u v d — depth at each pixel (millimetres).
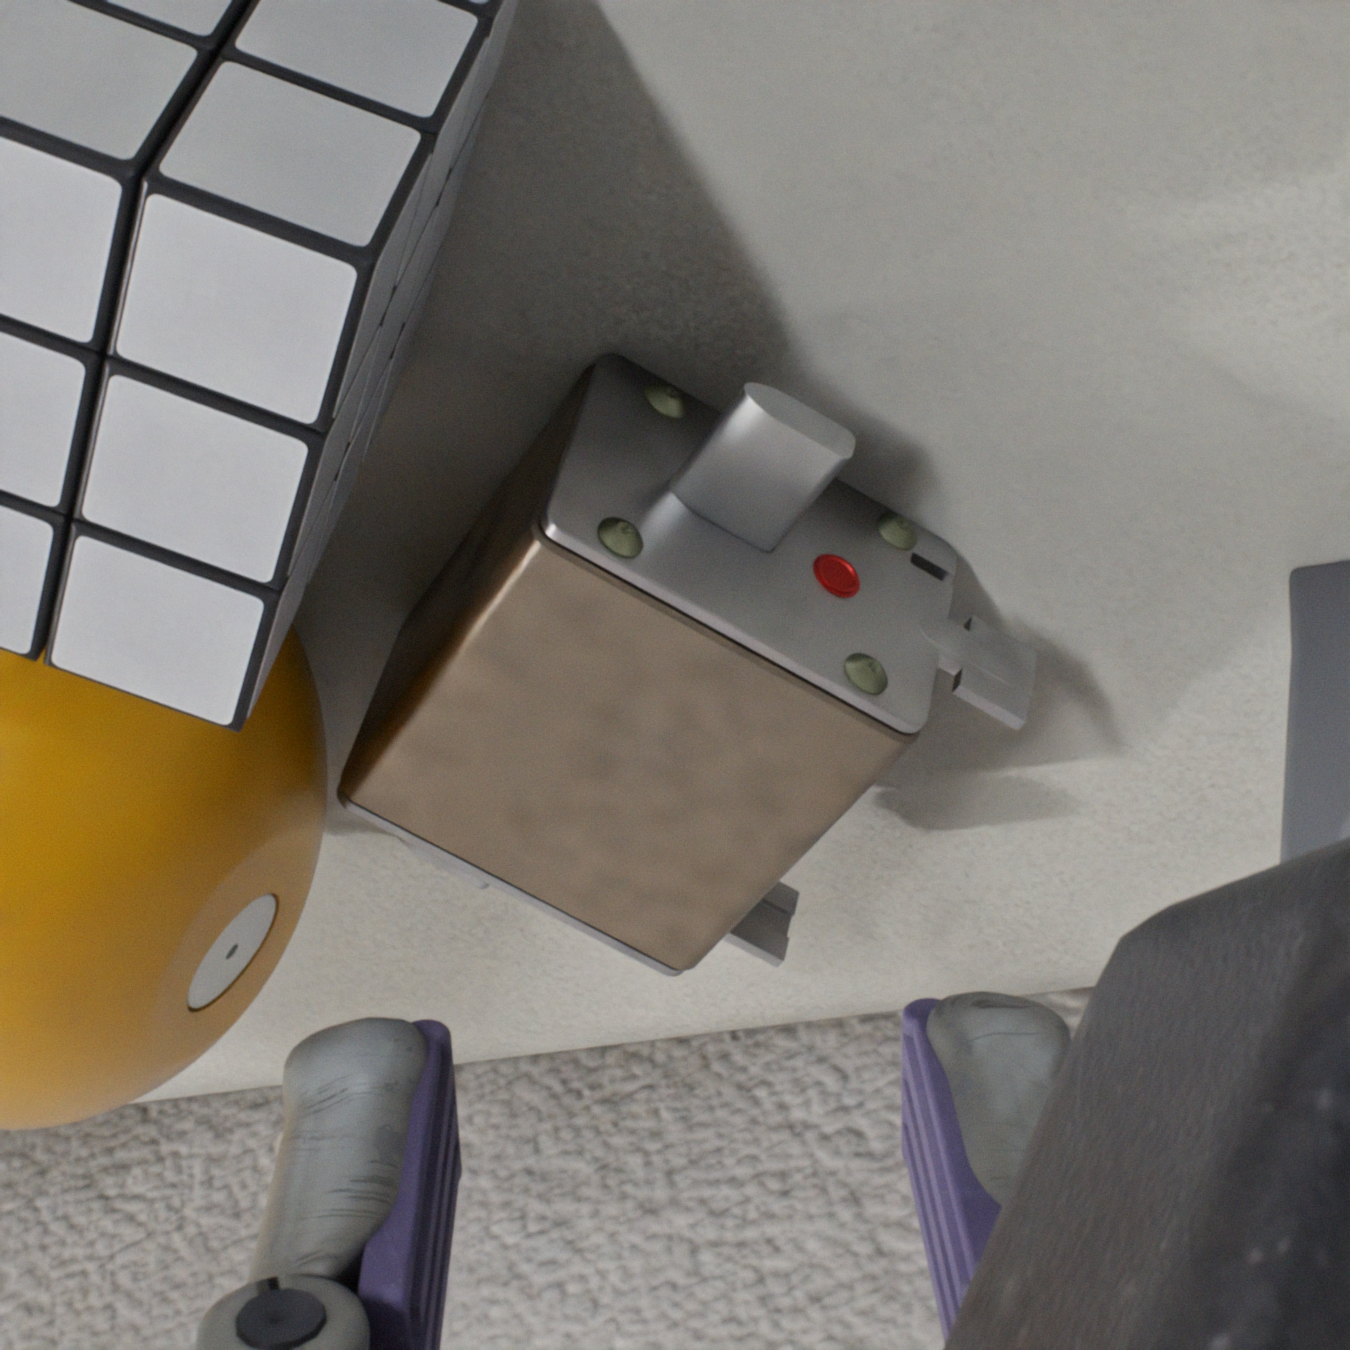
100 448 234
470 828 299
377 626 323
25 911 271
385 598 320
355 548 315
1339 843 77
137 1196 454
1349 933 72
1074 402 283
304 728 295
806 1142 406
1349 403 277
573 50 267
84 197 216
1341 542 289
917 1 256
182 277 220
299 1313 194
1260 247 267
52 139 214
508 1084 440
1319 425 280
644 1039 368
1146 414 283
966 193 269
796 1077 417
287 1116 221
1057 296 275
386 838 348
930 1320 373
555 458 279
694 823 292
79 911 273
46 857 270
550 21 265
